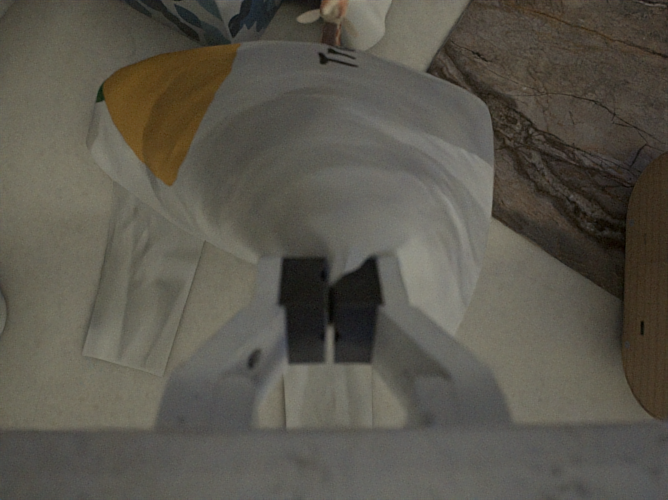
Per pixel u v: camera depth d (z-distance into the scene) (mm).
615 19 310
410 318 82
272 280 91
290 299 87
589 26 309
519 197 298
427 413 66
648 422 58
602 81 306
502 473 51
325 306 86
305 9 308
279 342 88
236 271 292
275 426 285
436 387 69
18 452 52
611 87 306
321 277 94
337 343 92
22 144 297
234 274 292
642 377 267
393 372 88
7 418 282
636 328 277
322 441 55
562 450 53
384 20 294
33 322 287
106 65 303
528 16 309
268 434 56
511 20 308
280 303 86
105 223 293
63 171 296
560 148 301
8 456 51
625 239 297
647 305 269
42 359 285
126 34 305
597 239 296
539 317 293
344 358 95
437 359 74
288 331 90
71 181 295
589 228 297
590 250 296
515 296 294
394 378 88
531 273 296
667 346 249
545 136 302
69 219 293
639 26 310
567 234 296
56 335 287
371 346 93
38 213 293
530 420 288
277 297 87
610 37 309
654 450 53
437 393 68
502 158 300
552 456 53
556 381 290
